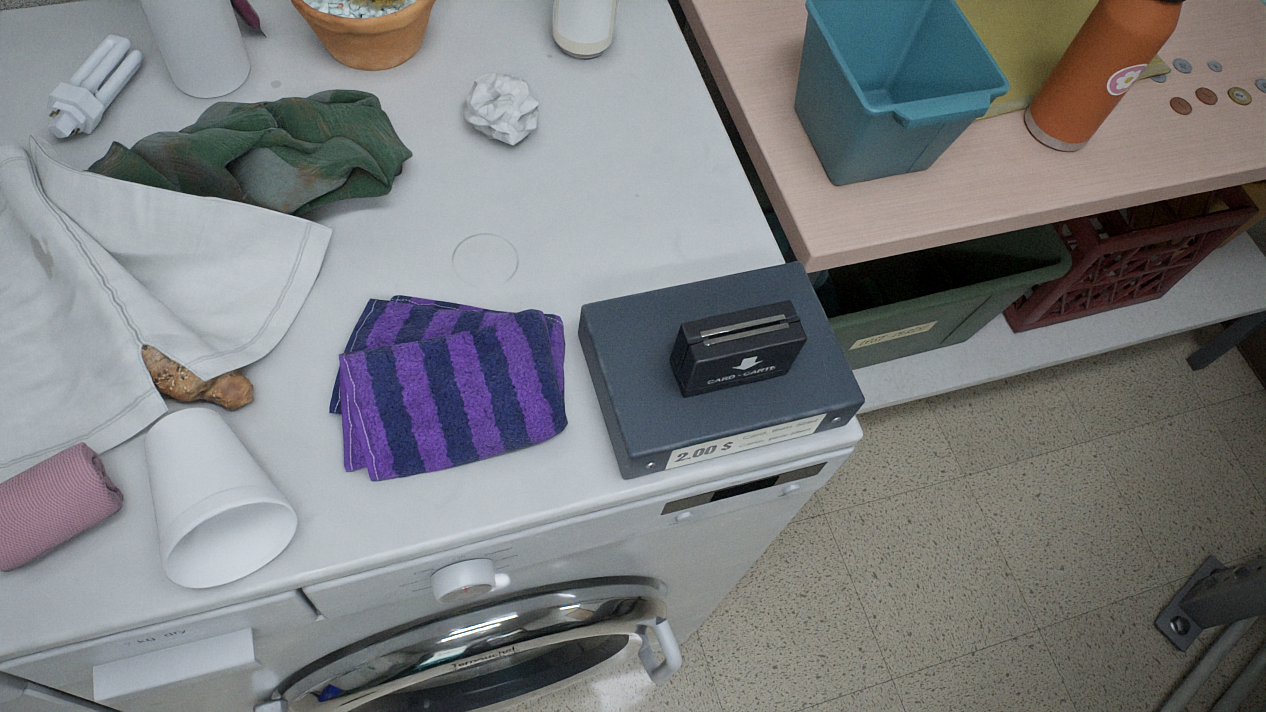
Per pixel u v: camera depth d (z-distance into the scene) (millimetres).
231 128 738
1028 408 1851
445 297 780
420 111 882
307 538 667
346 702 875
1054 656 1601
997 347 1581
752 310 674
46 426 686
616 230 834
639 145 888
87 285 689
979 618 1623
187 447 622
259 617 693
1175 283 1614
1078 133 942
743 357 661
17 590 628
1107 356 1935
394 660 851
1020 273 1329
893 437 1787
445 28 941
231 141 722
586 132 890
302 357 739
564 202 844
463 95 898
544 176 857
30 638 614
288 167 741
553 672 1184
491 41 938
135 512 664
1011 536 1708
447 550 697
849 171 886
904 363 1546
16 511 603
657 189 863
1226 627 1658
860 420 1799
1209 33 1100
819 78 873
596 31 901
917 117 788
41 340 719
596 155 876
